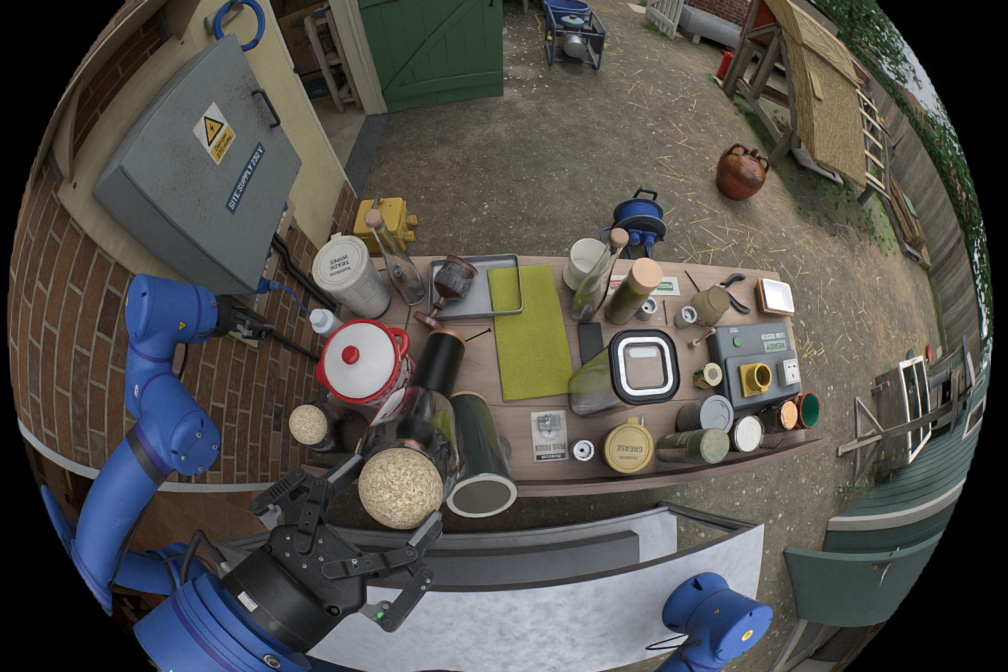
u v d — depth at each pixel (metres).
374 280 0.667
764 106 2.522
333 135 2.232
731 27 2.758
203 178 0.505
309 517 0.191
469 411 0.594
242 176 0.643
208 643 0.053
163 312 0.324
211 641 0.057
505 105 2.272
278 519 0.191
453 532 1.347
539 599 0.630
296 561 0.163
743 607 0.383
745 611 0.364
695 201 1.950
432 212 1.920
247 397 1.018
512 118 2.212
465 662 0.554
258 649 0.078
